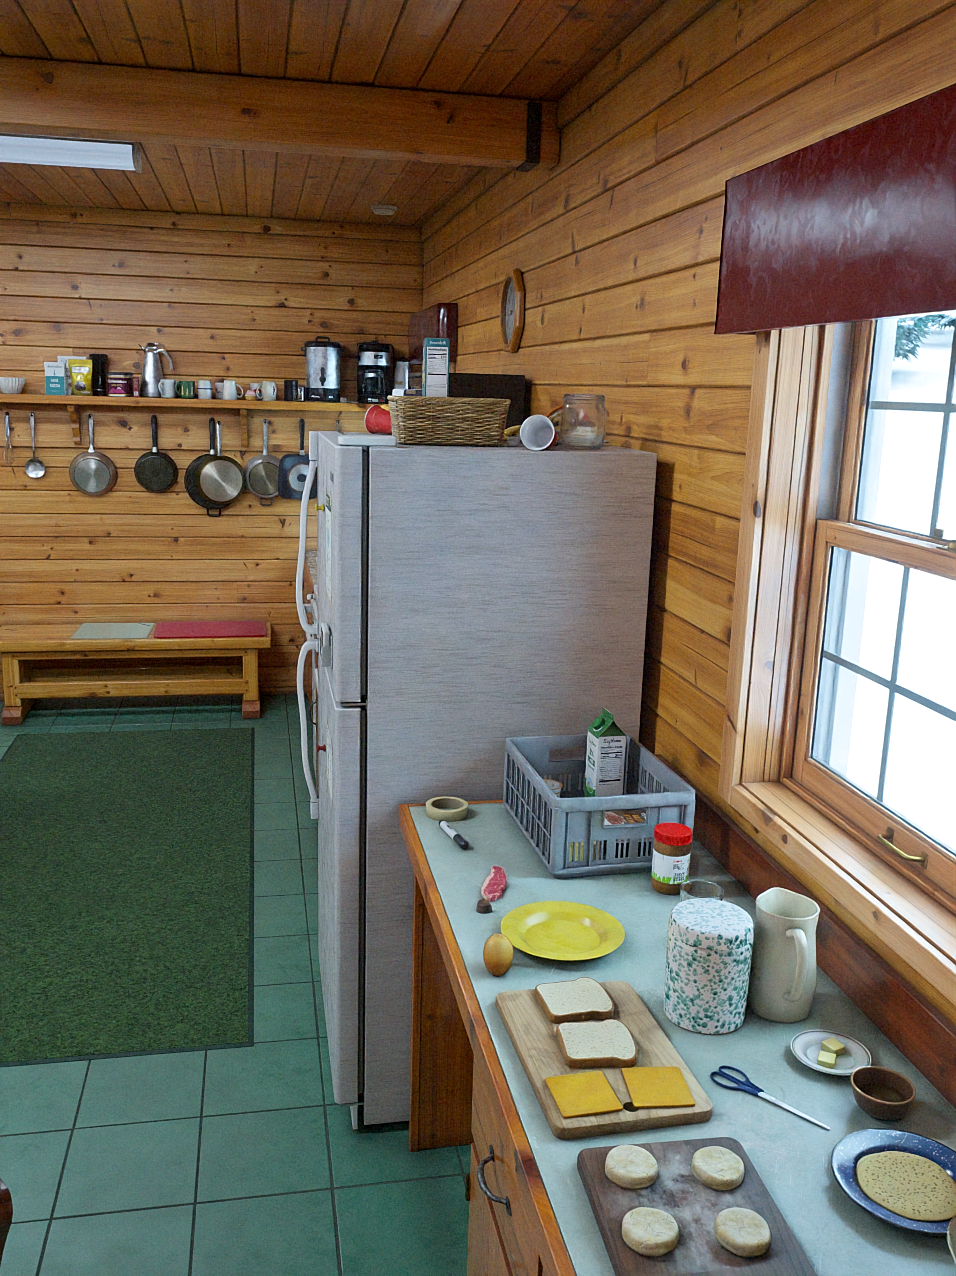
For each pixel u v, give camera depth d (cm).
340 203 554.0
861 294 160.0
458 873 222.1
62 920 384.8
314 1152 273.7
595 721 250.5
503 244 429.3
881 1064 162.7
